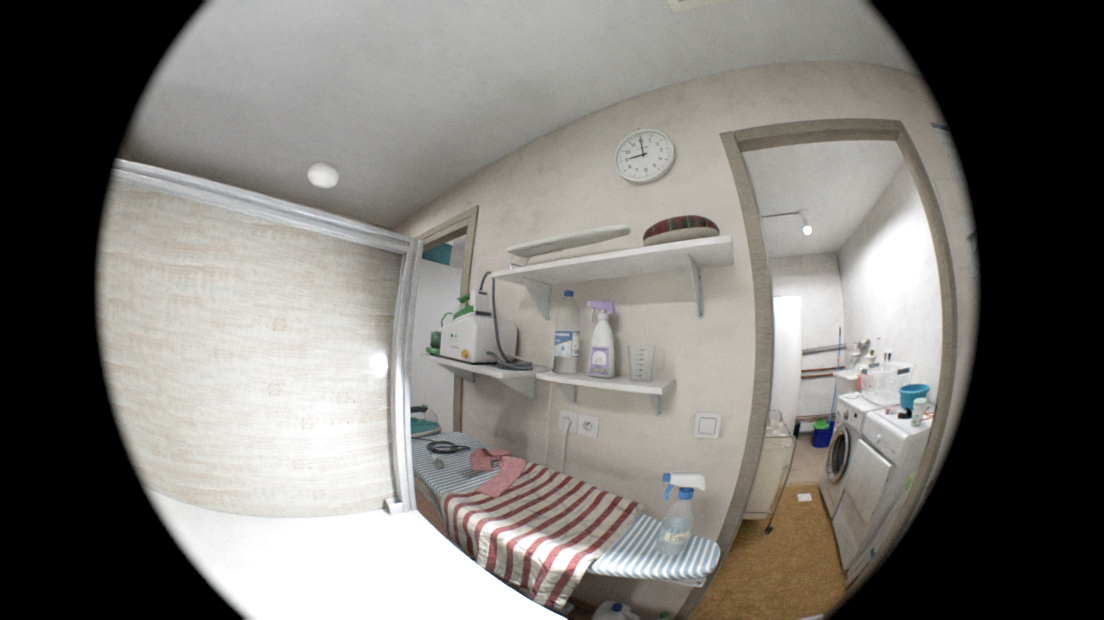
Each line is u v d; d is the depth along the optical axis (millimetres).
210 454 179
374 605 163
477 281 1462
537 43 753
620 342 884
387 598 194
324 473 403
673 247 607
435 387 2431
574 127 1191
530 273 945
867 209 1069
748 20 403
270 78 567
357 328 542
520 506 601
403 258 638
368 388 543
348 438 477
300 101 811
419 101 1040
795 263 2513
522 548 412
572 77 922
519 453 1073
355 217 2373
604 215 1008
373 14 500
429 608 202
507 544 428
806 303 2350
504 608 237
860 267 1439
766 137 601
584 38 712
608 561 362
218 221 274
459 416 1367
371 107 1017
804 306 2366
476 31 685
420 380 2320
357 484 459
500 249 1380
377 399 556
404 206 2199
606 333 821
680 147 827
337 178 1527
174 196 156
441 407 2448
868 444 493
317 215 445
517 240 1307
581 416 913
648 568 316
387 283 612
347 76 774
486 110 1144
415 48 724
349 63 704
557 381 821
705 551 320
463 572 327
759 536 801
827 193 1182
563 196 1162
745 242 655
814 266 2308
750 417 552
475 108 1127
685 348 737
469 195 1701
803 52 385
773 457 1033
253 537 143
